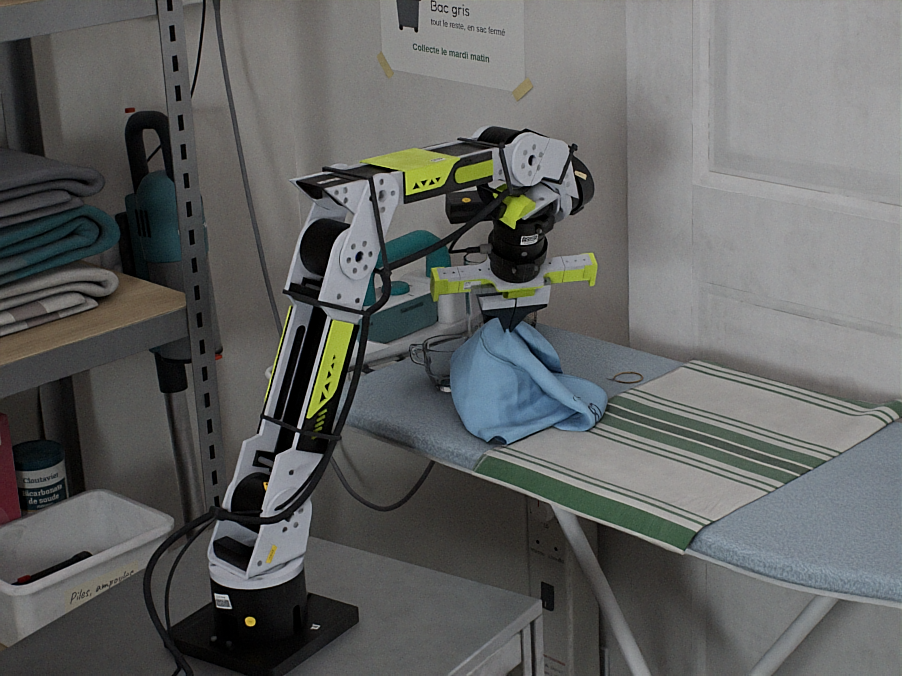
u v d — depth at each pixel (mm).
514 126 2559
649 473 1916
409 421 2090
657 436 2010
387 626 1782
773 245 2216
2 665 1741
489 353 2039
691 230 2304
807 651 2359
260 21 2825
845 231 2134
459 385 2066
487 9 2533
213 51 2770
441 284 1950
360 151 2815
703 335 2345
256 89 2847
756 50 2160
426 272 2419
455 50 2601
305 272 1749
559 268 1973
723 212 2259
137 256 2663
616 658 2704
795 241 2191
